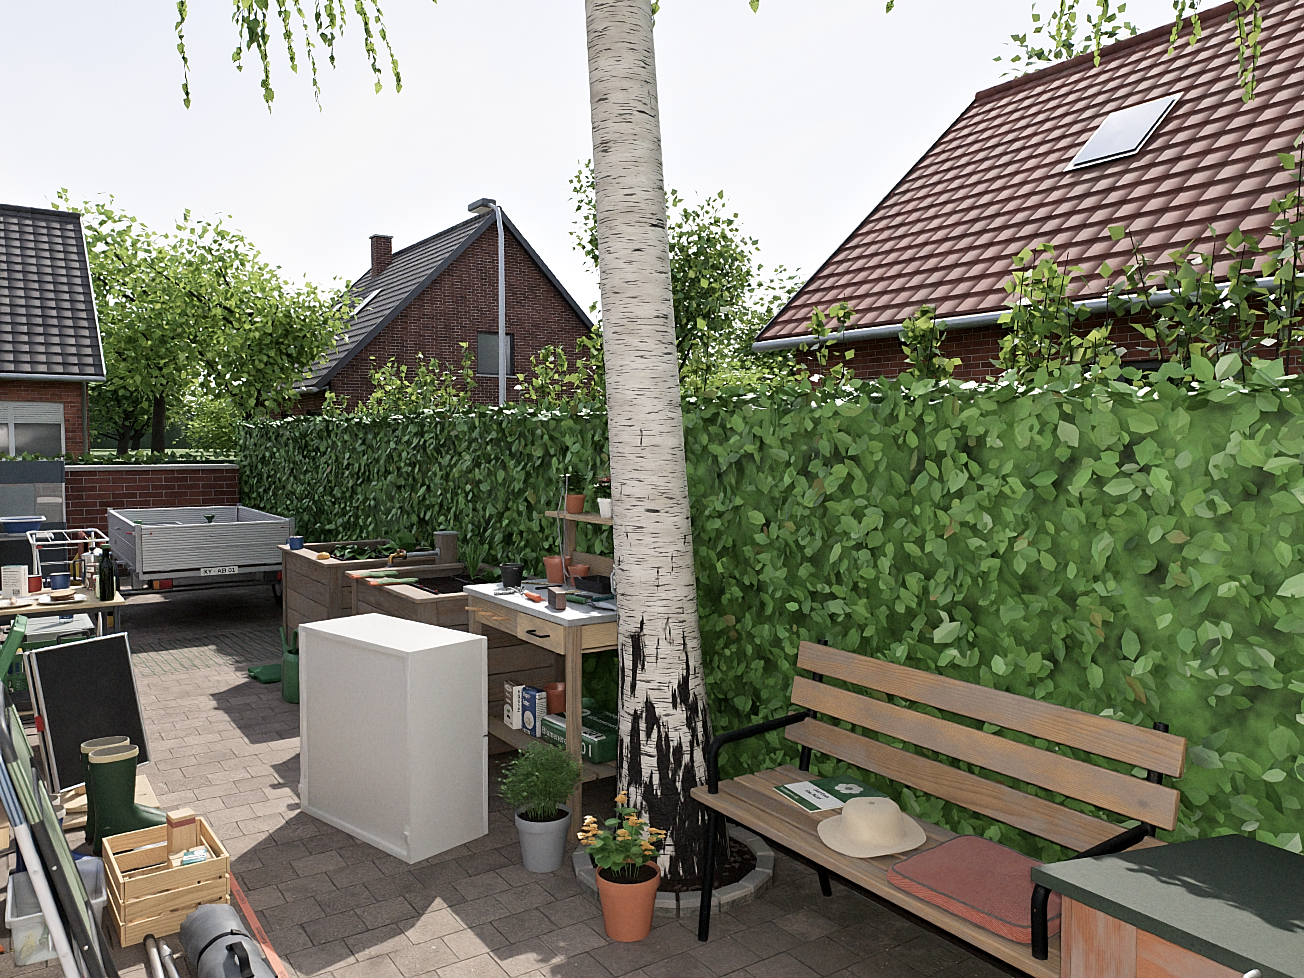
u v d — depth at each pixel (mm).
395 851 3530
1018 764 2501
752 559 3741
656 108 3329
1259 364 2240
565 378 7142
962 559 2965
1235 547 2319
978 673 2930
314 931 3006
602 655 4757
